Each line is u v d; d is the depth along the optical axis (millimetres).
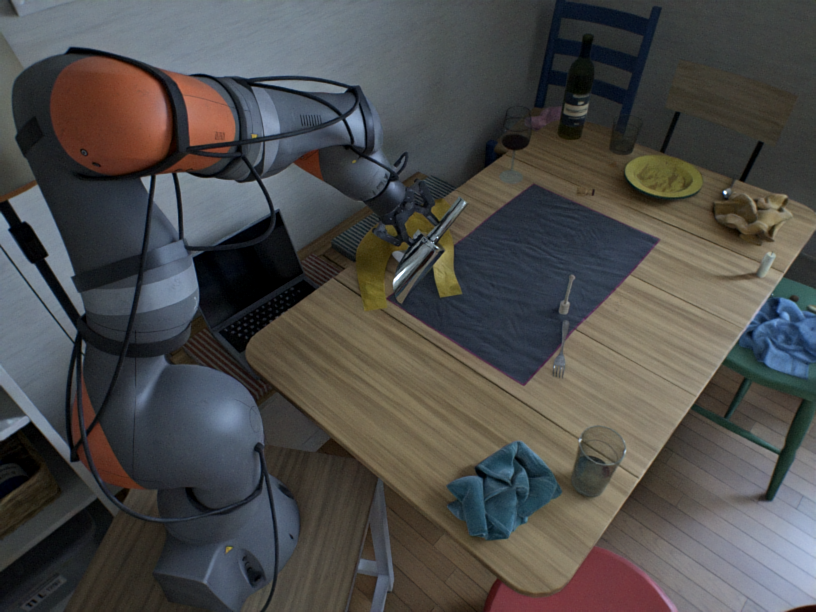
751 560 1711
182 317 760
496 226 1574
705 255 1476
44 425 1240
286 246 1761
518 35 2374
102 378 755
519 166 1760
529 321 1343
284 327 1354
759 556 1718
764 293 1383
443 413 1185
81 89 605
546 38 2542
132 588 1062
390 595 1671
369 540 1778
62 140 628
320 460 1222
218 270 1644
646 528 1780
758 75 2117
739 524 1782
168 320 743
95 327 735
